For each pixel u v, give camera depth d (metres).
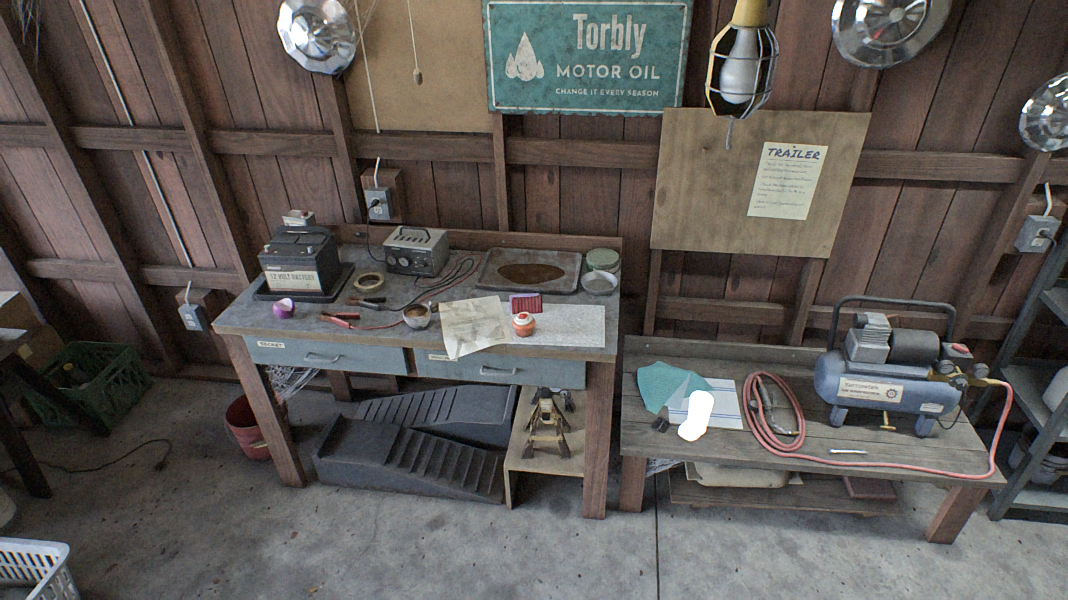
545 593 2.127
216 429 2.803
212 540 2.318
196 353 3.109
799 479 2.344
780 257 2.351
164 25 2.083
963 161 2.003
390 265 2.211
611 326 1.963
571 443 2.346
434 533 2.333
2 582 2.148
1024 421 2.654
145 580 2.184
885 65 1.814
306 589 2.149
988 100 1.927
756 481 2.331
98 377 2.712
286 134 2.273
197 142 2.292
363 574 2.195
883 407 2.116
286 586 2.159
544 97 2.018
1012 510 2.382
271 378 3.041
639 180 2.244
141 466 2.625
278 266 2.054
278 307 1.982
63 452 2.696
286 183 2.451
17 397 2.469
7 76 2.339
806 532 2.315
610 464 2.604
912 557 2.221
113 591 2.150
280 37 2.008
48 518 2.408
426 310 1.978
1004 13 1.785
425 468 2.461
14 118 2.442
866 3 1.712
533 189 2.320
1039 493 2.307
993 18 1.796
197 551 2.279
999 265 2.247
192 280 2.759
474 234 2.342
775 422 2.238
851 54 1.807
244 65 2.187
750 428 2.215
